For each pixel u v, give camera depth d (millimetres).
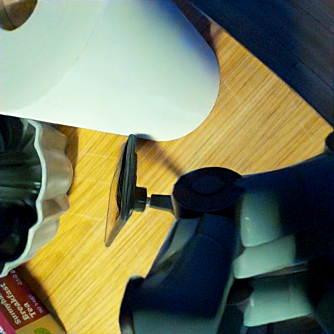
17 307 432
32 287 480
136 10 190
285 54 1200
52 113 204
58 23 174
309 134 339
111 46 182
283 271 85
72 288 450
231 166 371
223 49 377
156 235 403
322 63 1147
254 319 77
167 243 60
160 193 402
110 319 426
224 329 69
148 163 409
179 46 257
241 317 74
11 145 476
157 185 404
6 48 190
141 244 410
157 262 57
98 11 164
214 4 1311
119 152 425
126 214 281
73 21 170
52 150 390
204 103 351
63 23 172
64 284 456
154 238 404
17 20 213
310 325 904
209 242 52
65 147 425
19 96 183
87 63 175
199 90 322
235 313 73
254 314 77
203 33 387
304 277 80
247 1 1258
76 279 448
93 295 436
